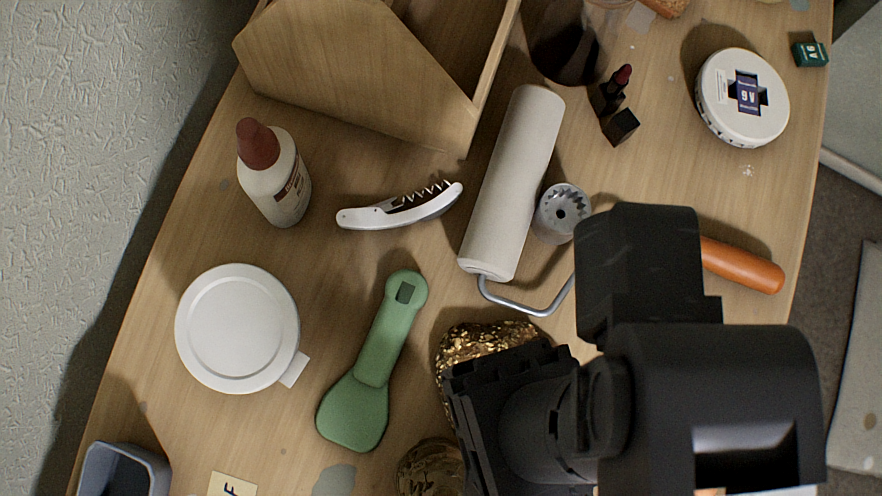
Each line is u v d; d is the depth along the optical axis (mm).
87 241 576
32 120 427
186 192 628
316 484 580
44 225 492
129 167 610
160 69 596
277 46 525
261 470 580
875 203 1506
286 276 617
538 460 320
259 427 588
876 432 1369
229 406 590
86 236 571
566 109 663
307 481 580
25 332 507
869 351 1409
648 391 195
